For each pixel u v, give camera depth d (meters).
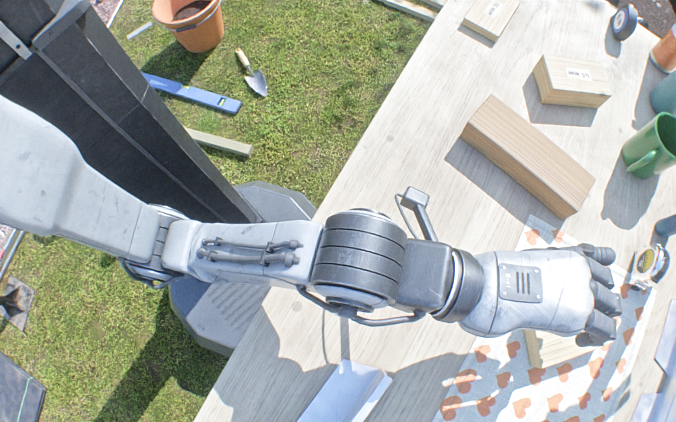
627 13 0.555
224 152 1.476
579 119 0.552
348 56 1.609
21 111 0.201
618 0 1.887
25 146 0.206
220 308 1.049
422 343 0.458
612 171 0.526
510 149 0.486
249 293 1.062
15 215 0.203
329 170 1.445
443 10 0.615
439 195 0.514
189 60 1.615
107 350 1.242
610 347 0.446
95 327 1.267
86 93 0.371
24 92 0.300
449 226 0.502
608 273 0.326
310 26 1.664
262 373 0.447
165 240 0.462
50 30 0.278
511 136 0.492
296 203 1.143
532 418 0.423
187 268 0.426
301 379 0.445
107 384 1.203
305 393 0.440
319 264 0.290
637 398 0.422
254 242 0.358
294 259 0.310
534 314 0.287
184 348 1.255
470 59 0.583
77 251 1.343
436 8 1.702
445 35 0.597
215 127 1.504
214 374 1.225
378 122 0.547
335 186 0.518
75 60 0.328
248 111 1.520
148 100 0.470
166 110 0.526
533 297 0.291
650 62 0.598
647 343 0.446
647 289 0.469
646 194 0.515
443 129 0.544
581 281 0.293
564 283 0.294
